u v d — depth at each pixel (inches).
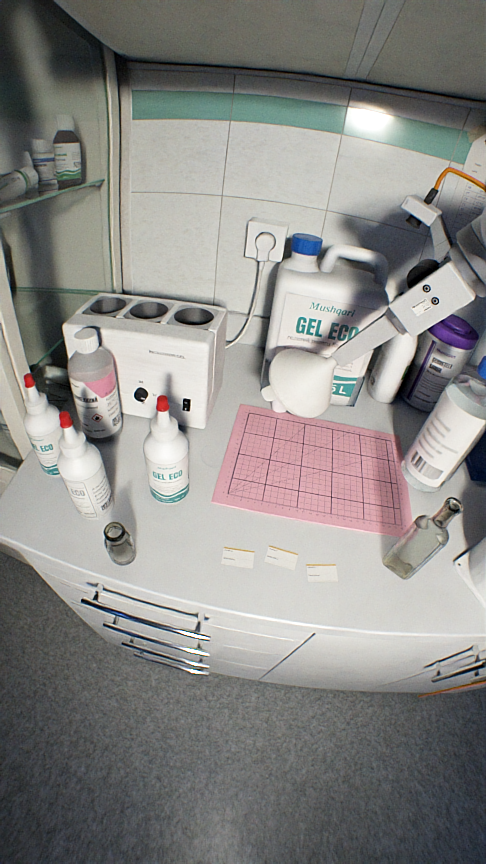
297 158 21.04
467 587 16.91
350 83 17.01
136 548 17.19
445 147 18.39
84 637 41.63
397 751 33.98
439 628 15.18
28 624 40.82
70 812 27.69
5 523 16.73
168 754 32.02
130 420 23.68
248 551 17.85
